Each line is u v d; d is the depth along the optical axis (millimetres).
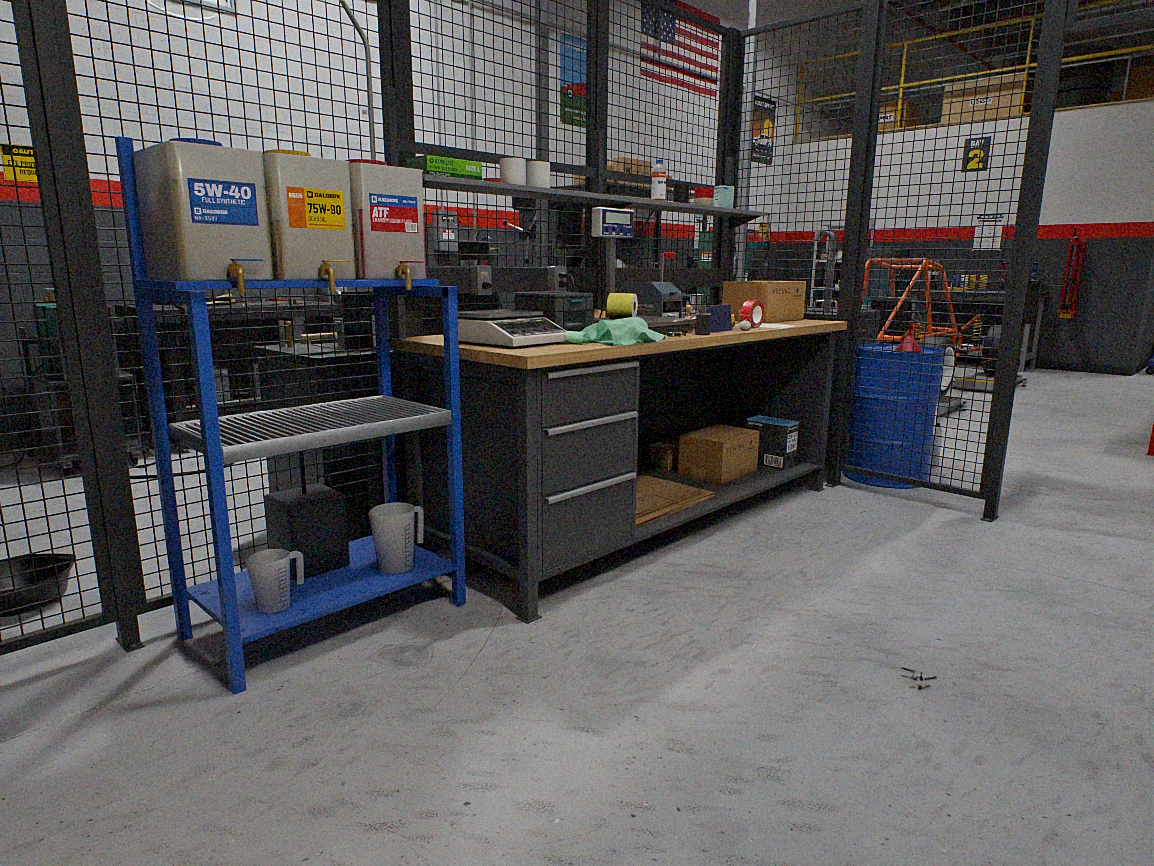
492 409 2480
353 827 1550
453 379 2387
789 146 10577
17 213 4416
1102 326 8395
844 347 3851
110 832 1532
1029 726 1910
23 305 4508
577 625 2431
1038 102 3104
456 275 2835
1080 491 3946
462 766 1742
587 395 2481
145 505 3607
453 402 2402
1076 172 8342
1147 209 7955
